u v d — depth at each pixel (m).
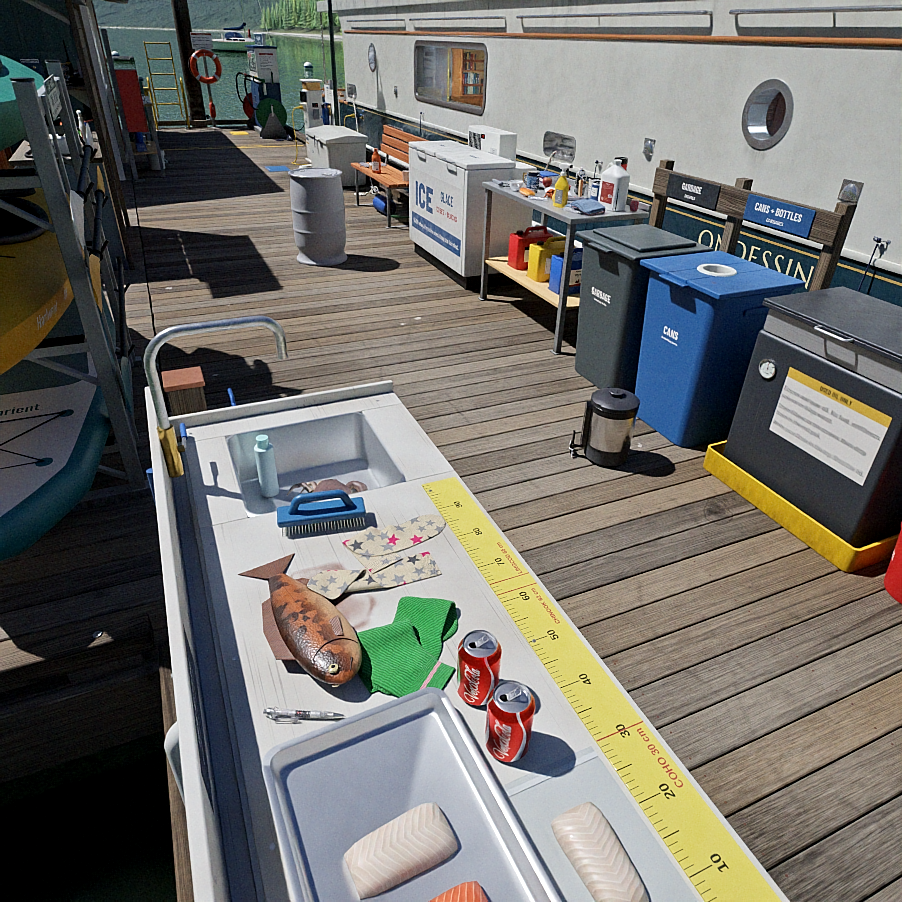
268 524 1.365
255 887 0.809
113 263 5.564
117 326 3.863
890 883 1.667
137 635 2.086
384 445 1.640
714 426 3.375
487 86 6.358
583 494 3.015
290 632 1.068
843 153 3.285
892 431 2.362
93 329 2.487
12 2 7.608
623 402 3.052
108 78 10.293
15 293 2.179
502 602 1.187
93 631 2.087
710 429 3.375
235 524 1.362
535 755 0.940
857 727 2.016
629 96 4.597
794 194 3.578
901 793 1.855
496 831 0.843
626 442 3.141
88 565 2.535
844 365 2.494
